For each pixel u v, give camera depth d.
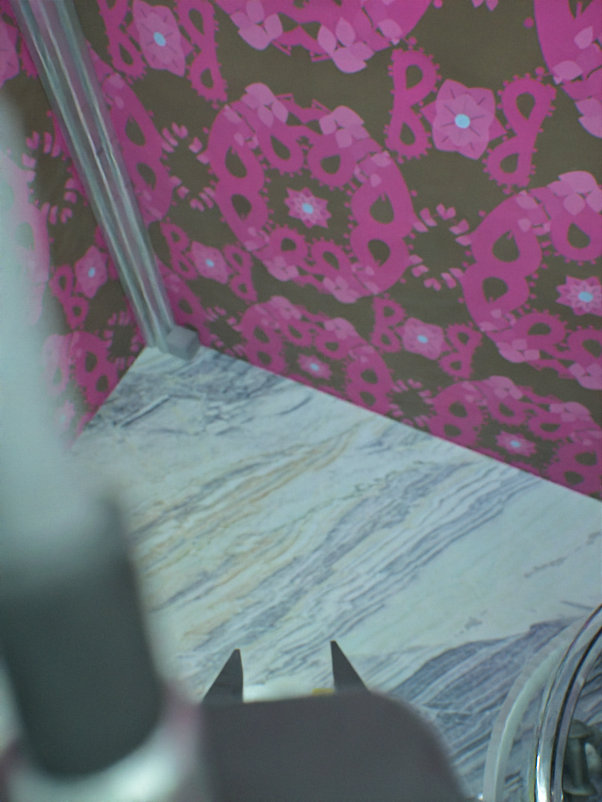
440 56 0.395
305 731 0.059
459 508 0.688
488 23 0.369
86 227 0.630
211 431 0.743
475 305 0.544
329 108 0.458
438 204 0.480
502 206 0.457
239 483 0.709
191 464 0.722
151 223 0.656
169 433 0.743
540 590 0.642
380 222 0.519
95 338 0.707
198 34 0.459
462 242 0.498
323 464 0.718
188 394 0.770
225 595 0.647
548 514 0.682
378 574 0.654
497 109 0.405
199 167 0.562
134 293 0.722
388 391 0.702
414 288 0.560
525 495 0.694
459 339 0.586
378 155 0.470
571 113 0.387
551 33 0.359
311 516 0.687
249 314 0.705
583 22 0.348
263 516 0.689
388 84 0.424
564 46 0.361
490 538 0.670
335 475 0.711
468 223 0.482
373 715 0.061
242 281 0.664
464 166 0.446
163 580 0.657
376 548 0.668
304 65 0.440
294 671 0.610
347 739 0.057
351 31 0.408
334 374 0.724
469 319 0.560
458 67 0.395
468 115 0.416
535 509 0.685
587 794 0.524
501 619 0.629
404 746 0.057
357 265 0.569
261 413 0.754
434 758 0.057
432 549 0.666
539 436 0.646
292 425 0.744
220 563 0.664
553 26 0.356
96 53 0.514
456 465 0.714
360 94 0.439
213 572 0.659
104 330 0.716
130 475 0.717
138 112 0.543
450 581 0.649
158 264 0.708
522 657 0.611
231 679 0.180
